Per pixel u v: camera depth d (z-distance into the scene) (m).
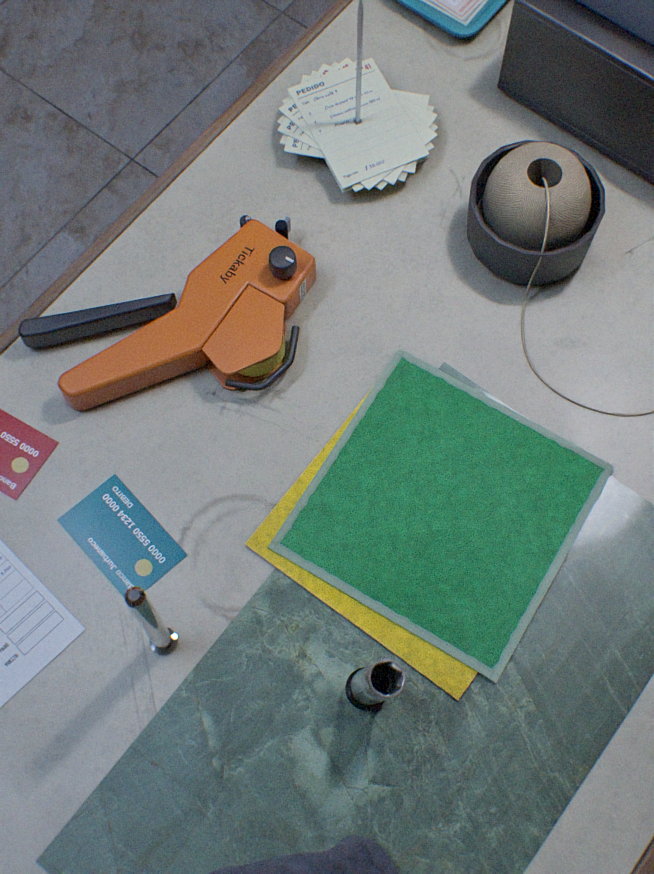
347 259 0.933
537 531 0.845
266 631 0.815
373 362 0.899
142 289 0.917
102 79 2.124
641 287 0.932
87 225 2.005
